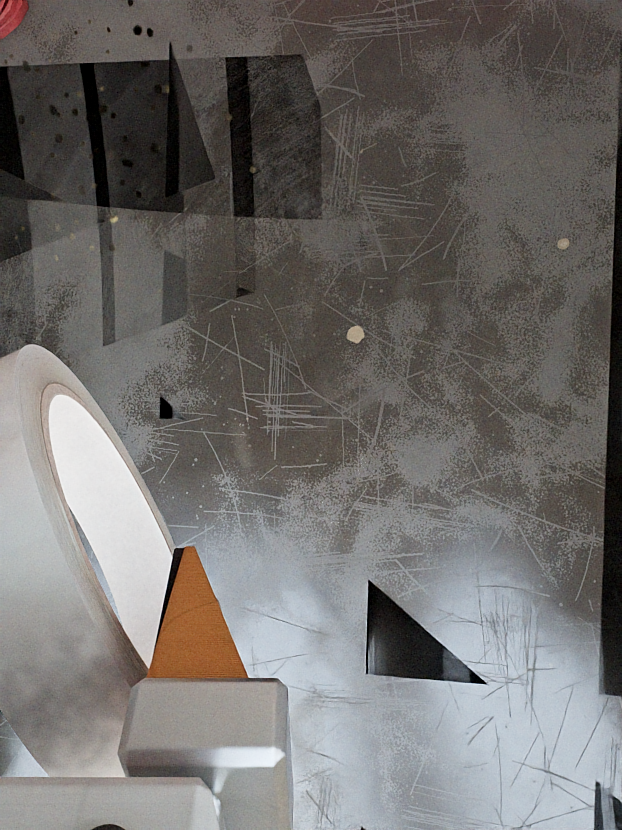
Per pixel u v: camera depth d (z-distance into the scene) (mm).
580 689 276
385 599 287
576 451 276
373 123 286
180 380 299
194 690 96
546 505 278
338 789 291
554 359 277
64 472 192
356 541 289
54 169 307
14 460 119
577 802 277
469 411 282
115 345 303
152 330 301
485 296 280
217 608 116
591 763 276
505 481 280
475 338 281
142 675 124
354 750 290
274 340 293
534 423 278
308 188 290
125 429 303
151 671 103
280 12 292
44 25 307
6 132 310
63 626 112
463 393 282
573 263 275
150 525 201
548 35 276
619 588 274
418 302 284
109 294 303
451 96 282
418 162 284
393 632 287
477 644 282
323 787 292
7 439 122
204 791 79
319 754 292
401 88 285
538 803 279
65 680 113
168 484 300
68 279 306
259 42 293
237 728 92
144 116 300
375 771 288
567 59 275
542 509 278
